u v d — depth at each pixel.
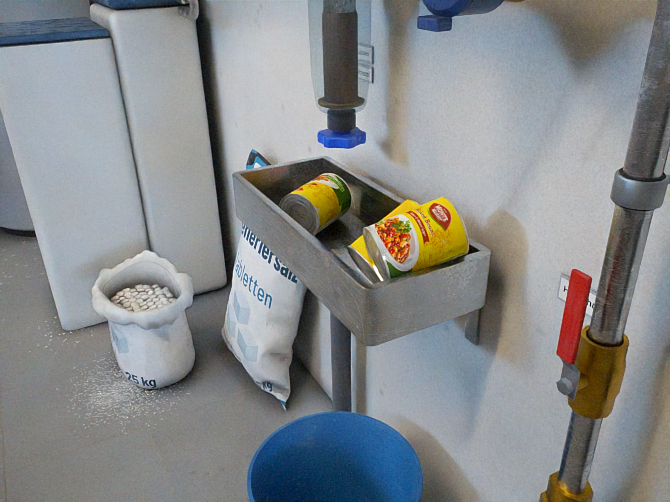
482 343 0.844
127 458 1.284
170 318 1.373
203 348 1.628
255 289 1.322
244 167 1.601
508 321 0.782
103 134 1.539
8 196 2.182
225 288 1.910
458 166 0.797
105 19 1.488
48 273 1.630
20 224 2.231
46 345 1.657
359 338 0.691
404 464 0.989
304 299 1.435
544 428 0.769
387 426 1.011
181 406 1.425
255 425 1.363
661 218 0.553
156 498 1.189
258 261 1.303
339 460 1.081
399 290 0.667
